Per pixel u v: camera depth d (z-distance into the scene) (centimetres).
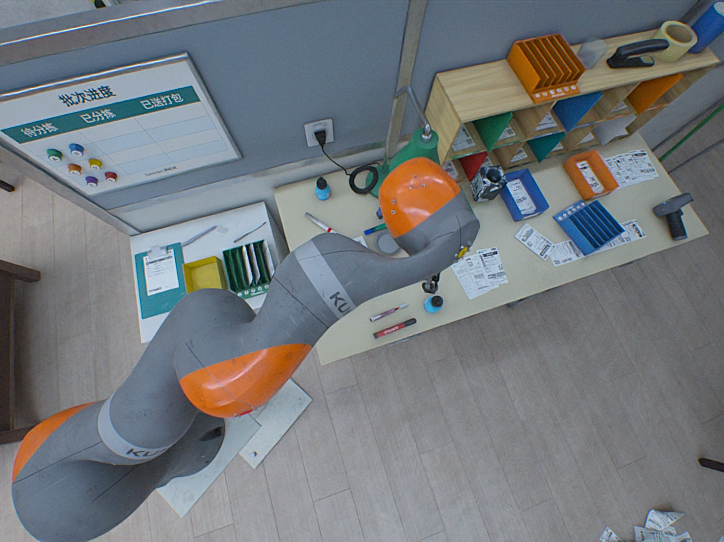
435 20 64.8
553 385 157.7
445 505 140.1
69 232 174.8
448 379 157.0
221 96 65.9
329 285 39.7
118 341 157.4
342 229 97.0
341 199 100.2
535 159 106.3
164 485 82.0
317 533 135.3
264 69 63.3
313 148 90.4
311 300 39.5
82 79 53.0
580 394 156.7
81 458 45.1
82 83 53.5
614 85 78.5
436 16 64.0
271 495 139.2
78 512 45.5
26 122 56.4
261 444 144.3
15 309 160.6
